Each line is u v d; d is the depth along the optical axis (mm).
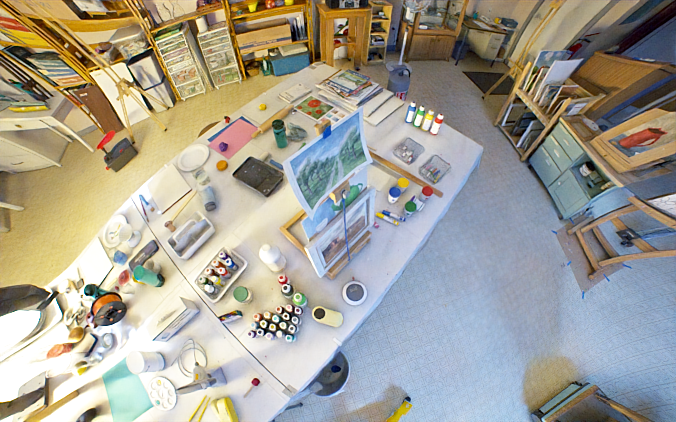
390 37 3185
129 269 1153
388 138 1551
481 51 3139
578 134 1593
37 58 1843
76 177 2380
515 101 2296
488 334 1666
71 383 866
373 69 3118
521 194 2238
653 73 1631
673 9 2220
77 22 1688
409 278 1879
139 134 2639
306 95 1747
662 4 2178
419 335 1689
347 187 769
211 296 1076
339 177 733
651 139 1297
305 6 2543
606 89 1776
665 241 1993
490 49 3033
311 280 1154
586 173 1693
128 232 1201
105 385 865
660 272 1833
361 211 1017
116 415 814
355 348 1656
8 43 1746
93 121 2454
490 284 1843
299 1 2365
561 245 1980
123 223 1271
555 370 1468
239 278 1154
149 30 1896
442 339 1669
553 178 2035
